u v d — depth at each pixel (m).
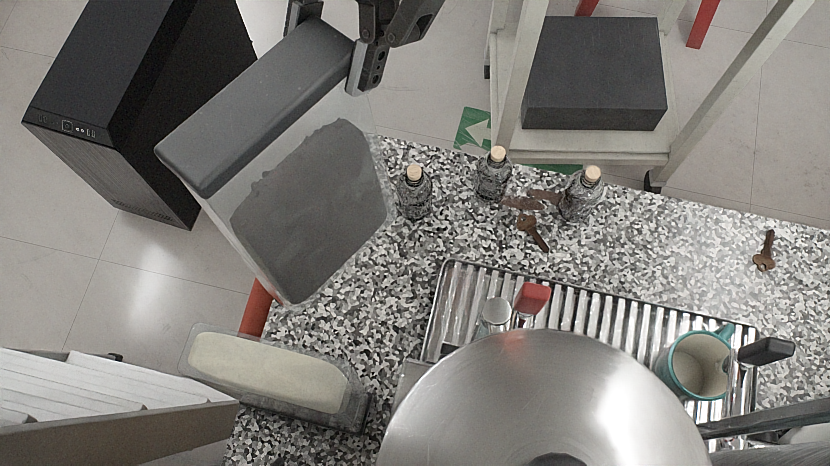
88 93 1.333
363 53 0.424
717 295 0.782
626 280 0.788
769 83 1.905
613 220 0.812
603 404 0.309
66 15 1.984
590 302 0.777
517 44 1.196
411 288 0.785
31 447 0.625
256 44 1.950
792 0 1.075
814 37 1.954
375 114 1.876
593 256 0.797
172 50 1.410
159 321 1.689
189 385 1.391
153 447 0.904
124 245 1.753
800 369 0.754
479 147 1.843
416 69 1.922
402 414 0.315
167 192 1.566
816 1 1.995
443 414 0.311
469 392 0.314
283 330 0.770
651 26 1.588
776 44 1.176
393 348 0.763
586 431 0.302
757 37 1.186
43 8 1.992
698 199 1.792
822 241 0.803
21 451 0.611
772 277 0.789
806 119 1.868
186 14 1.430
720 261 0.795
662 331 0.766
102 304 1.703
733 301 0.780
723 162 1.827
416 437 0.309
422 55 1.937
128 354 1.662
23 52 1.943
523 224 0.808
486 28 1.967
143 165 1.431
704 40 1.952
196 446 1.071
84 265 1.736
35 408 0.885
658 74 1.546
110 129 1.315
